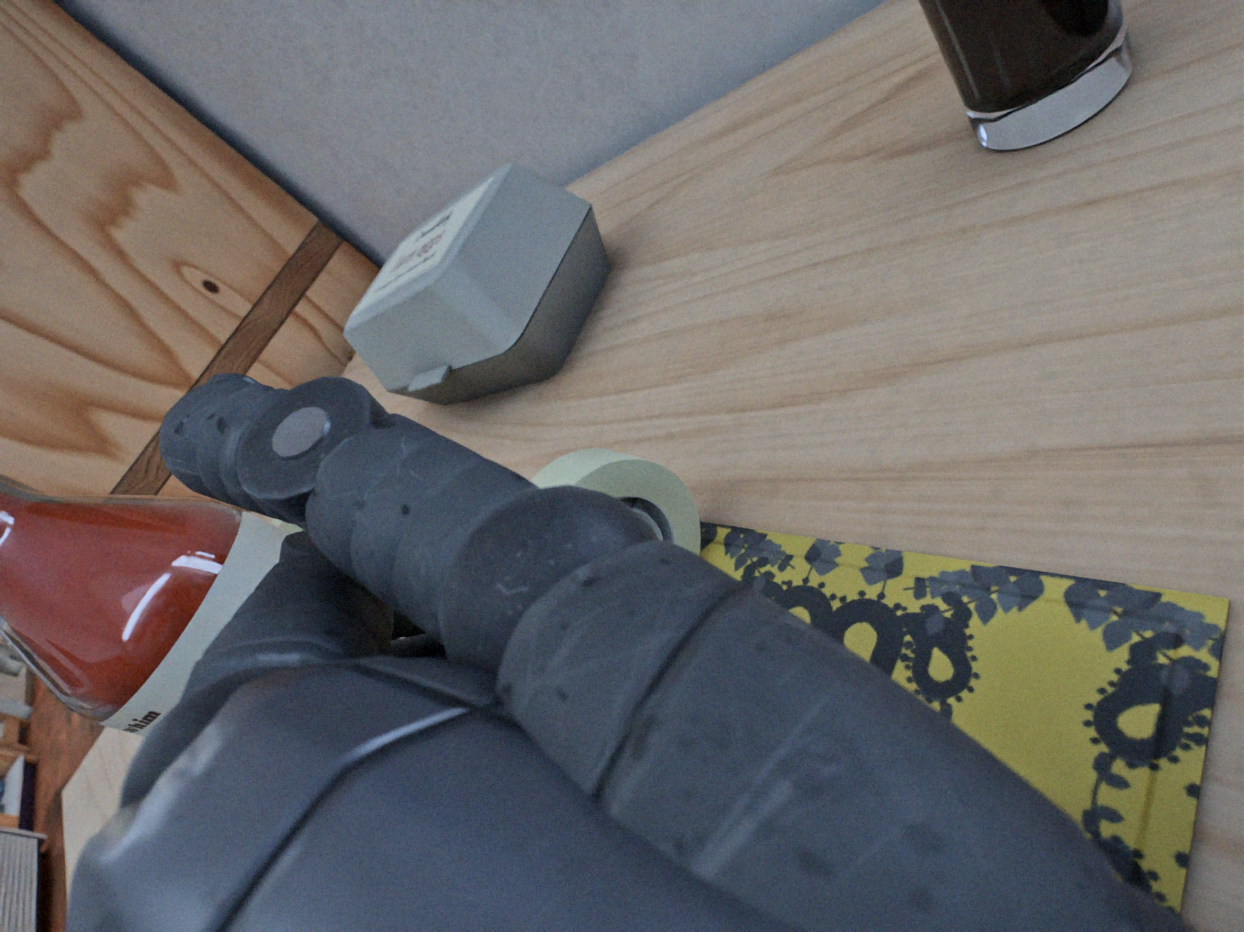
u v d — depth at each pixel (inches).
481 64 18.41
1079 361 6.00
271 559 6.33
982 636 5.21
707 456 8.77
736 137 13.71
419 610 2.37
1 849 115.63
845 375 7.88
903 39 11.29
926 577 5.78
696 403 9.58
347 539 2.56
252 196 26.10
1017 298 6.82
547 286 12.70
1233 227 5.72
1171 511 4.88
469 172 22.58
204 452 3.05
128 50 23.97
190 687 2.14
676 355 10.66
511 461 12.55
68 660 5.42
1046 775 4.47
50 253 21.98
